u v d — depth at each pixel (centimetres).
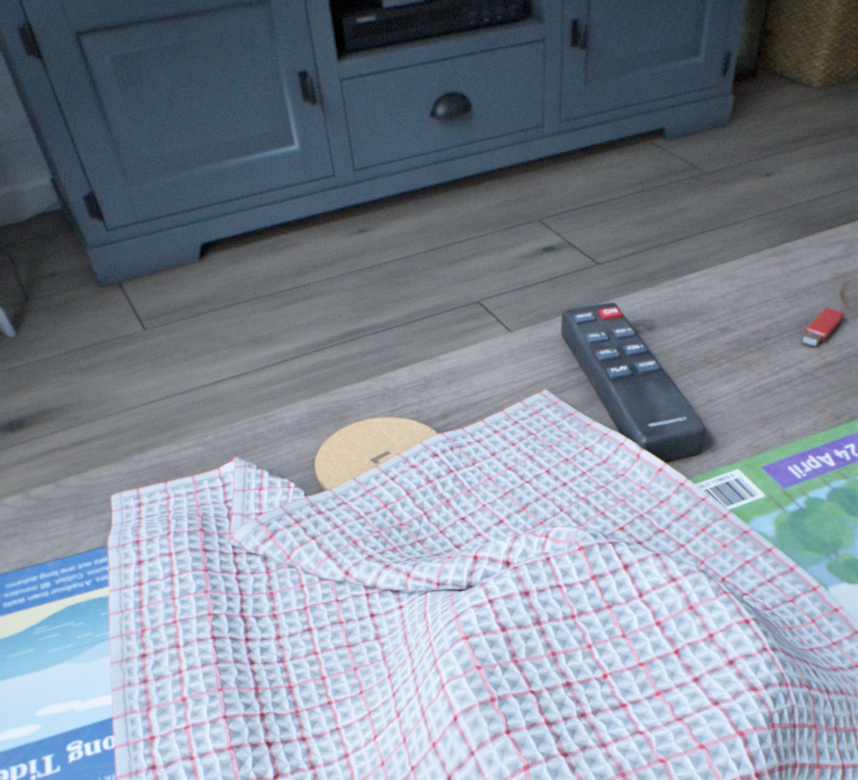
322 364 148.4
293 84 160.9
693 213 184.8
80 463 131.6
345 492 55.8
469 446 59.6
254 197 171.5
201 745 42.3
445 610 43.7
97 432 136.7
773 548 52.1
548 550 46.5
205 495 57.0
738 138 212.2
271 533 51.9
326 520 53.4
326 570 50.7
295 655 47.9
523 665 39.8
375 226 183.0
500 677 39.0
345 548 51.5
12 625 48.2
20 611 48.9
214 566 51.2
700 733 36.8
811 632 47.6
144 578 50.0
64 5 135.3
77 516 56.3
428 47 168.6
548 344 69.0
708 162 202.6
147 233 165.9
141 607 48.6
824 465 57.7
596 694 39.2
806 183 194.2
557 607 42.1
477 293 163.6
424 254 174.3
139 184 159.5
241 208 171.7
